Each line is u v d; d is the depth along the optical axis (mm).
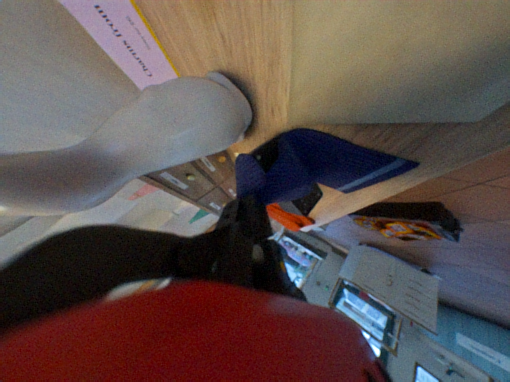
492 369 1519
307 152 130
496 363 1518
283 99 102
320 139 109
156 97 76
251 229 53
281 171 93
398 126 77
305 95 82
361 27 50
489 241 814
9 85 137
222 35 88
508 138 59
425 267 1547
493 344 1615
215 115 92
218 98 90
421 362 2111
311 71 70
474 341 1735
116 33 110
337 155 113
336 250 3485
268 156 120
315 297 2931
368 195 138
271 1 64
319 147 117
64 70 153
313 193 173
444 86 51
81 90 169
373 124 83
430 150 78
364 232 1673
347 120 84
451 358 1803
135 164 85
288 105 104
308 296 2967
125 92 198
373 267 1631
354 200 159
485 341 1673
